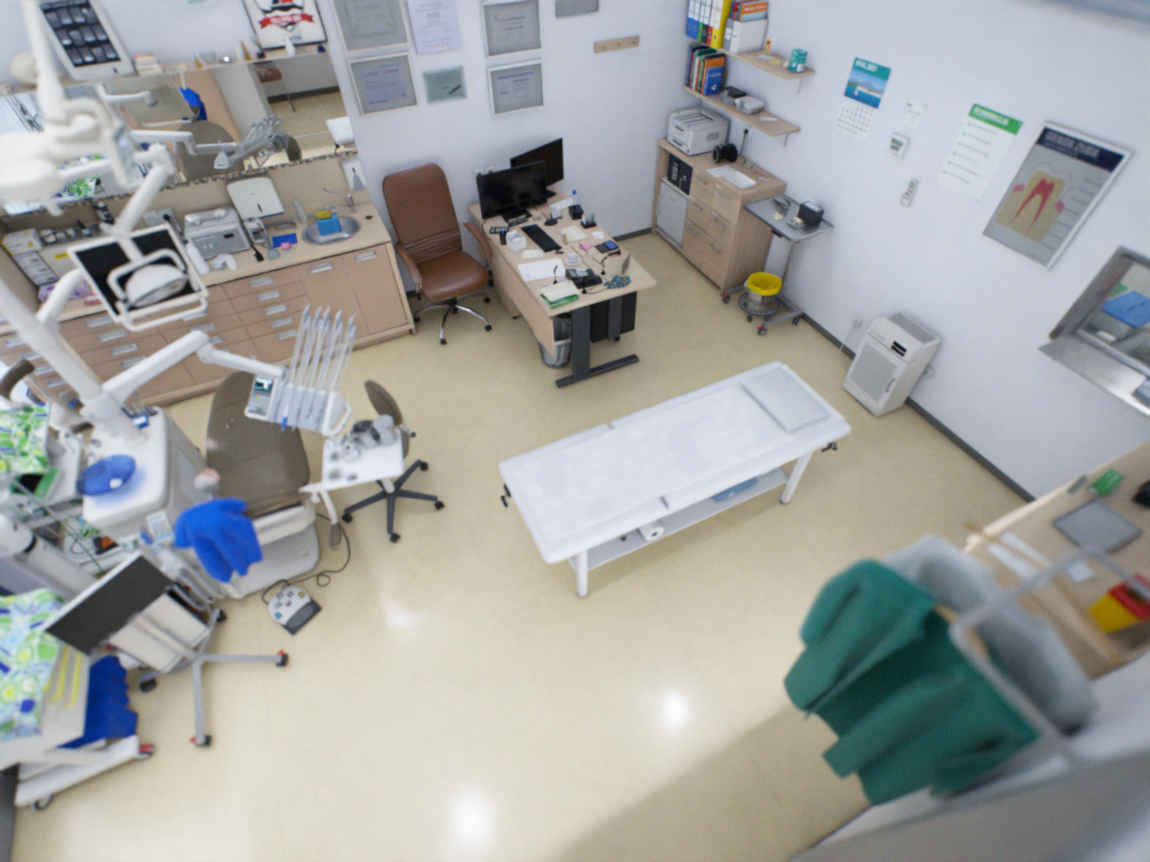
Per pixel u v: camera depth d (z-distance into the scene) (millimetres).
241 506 2156
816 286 4445
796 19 3781
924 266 3556
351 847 2368
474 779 2528
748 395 3241
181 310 3697
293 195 4006
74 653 2358
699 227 4869
